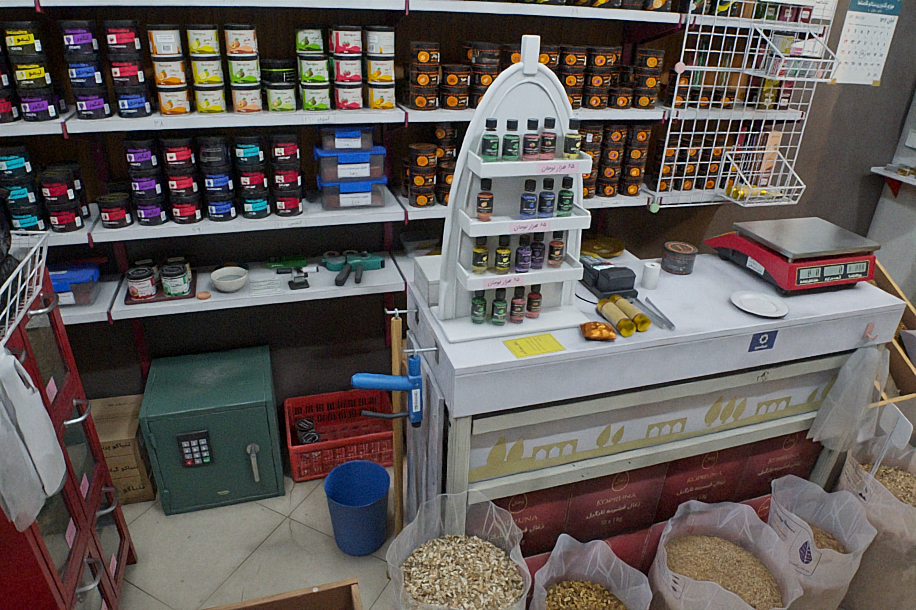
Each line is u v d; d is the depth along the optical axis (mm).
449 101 1745
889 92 2586
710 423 1485
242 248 2032
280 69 1673
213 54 1506
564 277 1220
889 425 1635
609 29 2068
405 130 2015
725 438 1491
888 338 1508
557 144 1163
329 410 2399
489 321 1268
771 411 1544
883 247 2877
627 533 1604
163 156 1584
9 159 1456
